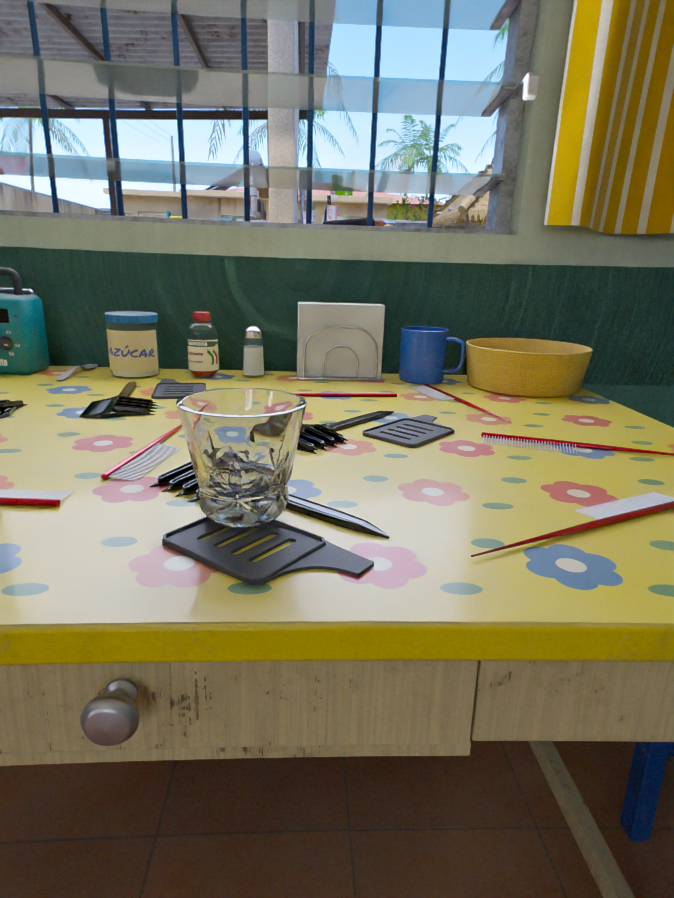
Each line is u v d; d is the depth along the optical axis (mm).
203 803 1072
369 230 1091
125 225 1028
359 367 1018
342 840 1012
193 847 994
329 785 1114
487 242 1065
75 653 324
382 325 1000
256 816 1050
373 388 957
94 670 375
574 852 1010
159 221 1070
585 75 934
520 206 1050
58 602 341
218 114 7300
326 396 885
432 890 940
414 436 684
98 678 377
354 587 365
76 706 382
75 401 809
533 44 1013
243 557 392
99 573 373
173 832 1019
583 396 942
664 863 1001
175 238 1038
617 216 1038
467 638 334
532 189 1042
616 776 1160
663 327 1127
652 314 1118
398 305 1090
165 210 15112
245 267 1057
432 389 948
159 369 1062
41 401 802
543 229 1063
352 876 956
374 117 1145
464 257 1070
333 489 522
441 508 488
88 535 423
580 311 1109
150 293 1063
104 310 1068
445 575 383
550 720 410
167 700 384
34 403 791
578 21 934
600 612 348
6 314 936
